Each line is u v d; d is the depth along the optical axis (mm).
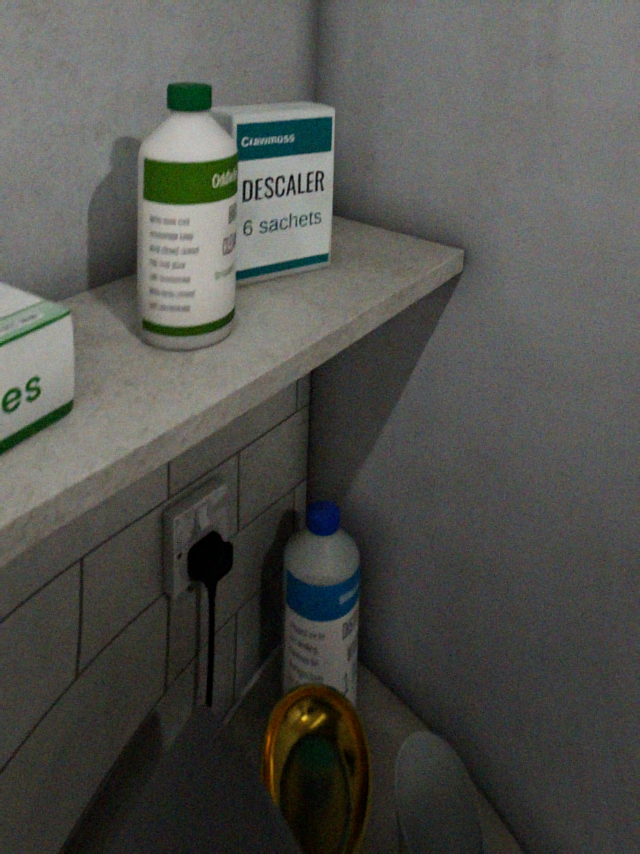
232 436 747
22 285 548
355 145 797
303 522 867
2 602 545
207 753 566
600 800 677
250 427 770
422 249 712
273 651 837
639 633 636
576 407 658
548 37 656
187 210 486
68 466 369
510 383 698
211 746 569
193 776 557
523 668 706
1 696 557
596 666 662
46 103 552
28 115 541
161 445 403
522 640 704
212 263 498
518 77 676
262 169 609
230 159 504
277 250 625
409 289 628
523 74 673
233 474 753
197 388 451
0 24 518
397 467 786
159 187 487
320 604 723
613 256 631
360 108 790
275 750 660
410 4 744
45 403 399
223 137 509
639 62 609
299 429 844
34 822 600
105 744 645
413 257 690
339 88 807
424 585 772
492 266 704
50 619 581
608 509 643
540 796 710
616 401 634
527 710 708
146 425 409
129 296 585
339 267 659
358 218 801
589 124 638
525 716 710
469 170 713
